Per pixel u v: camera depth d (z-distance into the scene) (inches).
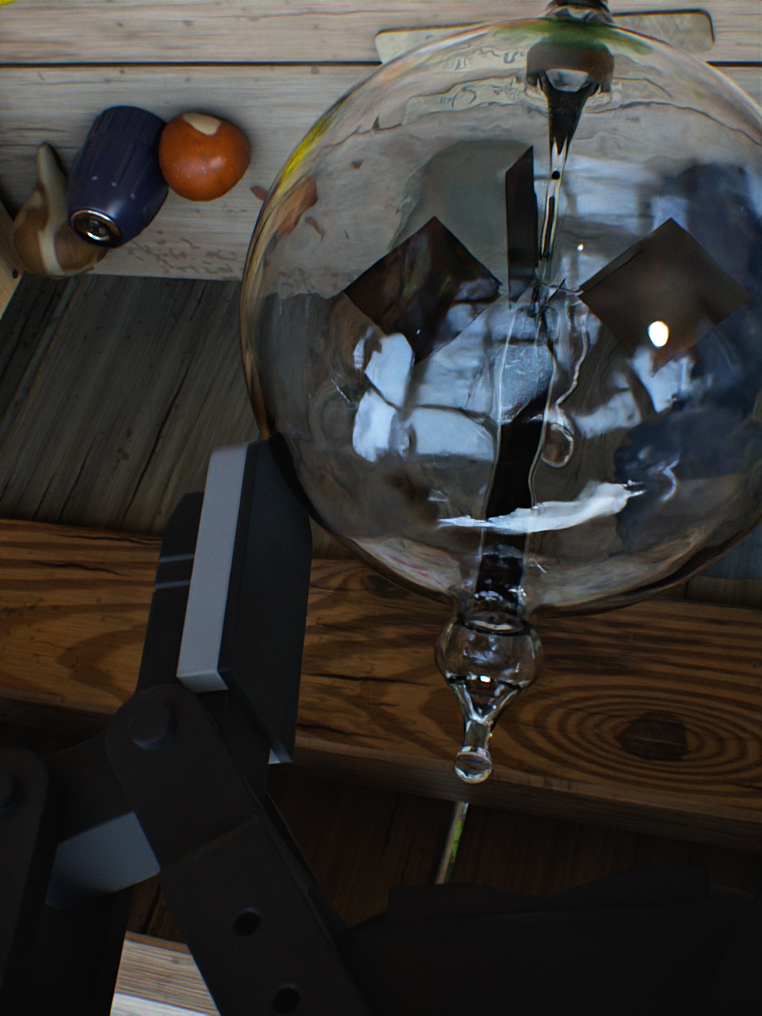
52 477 29.31
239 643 6.66
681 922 5.19
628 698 22.20
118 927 6.81
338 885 23.22
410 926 5.50
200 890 5.58
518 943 5.32
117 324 31.26
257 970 5.31
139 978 14.01
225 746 6.20
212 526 7.06
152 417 29.57
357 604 24.26
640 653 22.56
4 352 31.62
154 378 30.14
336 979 5.19
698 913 5.20
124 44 24.00
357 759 22.98
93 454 29.39
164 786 6.17
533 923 5.36
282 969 5.28
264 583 7.10
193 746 6.25
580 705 22.32
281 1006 5.28
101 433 29.65
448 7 21.57
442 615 23.76
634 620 22.90
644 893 5.34
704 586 24.59
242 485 7.17
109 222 24.57
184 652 6.63
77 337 31.33
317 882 6.55
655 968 5.12
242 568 6.84
